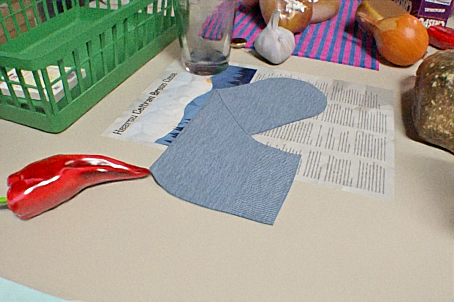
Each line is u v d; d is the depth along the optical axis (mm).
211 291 267
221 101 443
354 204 331
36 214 313
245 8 711
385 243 298
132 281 273
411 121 431
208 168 365
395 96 474
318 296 263
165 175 354
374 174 361
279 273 279
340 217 320
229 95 466
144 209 328
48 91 363
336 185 350
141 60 518
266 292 266
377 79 508
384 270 278
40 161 318
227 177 355
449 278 269
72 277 274
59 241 299
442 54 418
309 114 435
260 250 295
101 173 334
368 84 497
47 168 311
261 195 338
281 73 515
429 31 593
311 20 638
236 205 328
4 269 276
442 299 255
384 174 361
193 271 280
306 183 352
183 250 295
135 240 302
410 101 466
